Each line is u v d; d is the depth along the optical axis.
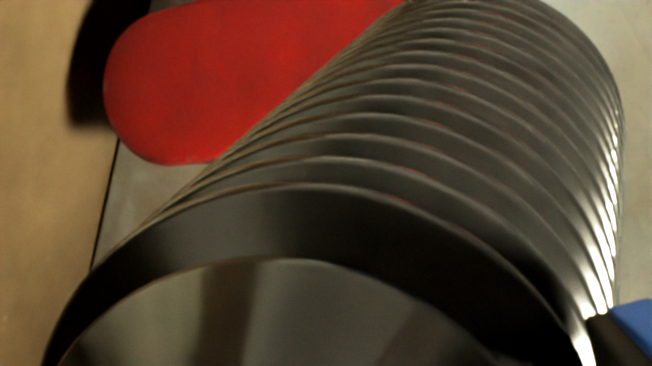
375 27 0.192
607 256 0.145
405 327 0.096
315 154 0.121
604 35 0.505
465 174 0.120
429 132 0.128
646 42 0.500
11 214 0.530
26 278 0.550
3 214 0.525
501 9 0.197
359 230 0.104
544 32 0.197
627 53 0.502
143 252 0.108
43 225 0.551
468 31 0.174
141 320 0.098
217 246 0.106
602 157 0.167
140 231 0.108
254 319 0.095
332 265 0.098
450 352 0.096
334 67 0.161
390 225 0.104
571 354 0.105
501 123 0.143
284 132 0.130
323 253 0.104
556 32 0.197
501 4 0.205
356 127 0.128
